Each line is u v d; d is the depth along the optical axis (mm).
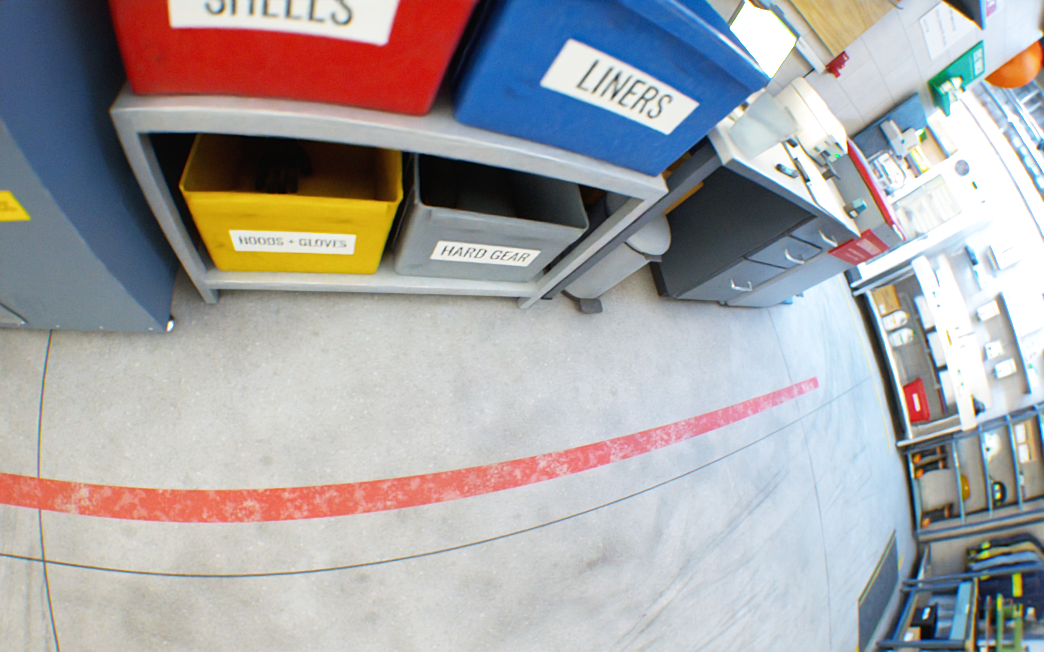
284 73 359
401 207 839
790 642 1165
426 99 455
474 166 1164
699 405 1415
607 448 1145
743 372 1646
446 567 805
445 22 355
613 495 1089
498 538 894
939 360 2329
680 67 450
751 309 1902
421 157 993
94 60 243
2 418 376
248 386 762
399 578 748
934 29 774
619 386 1262
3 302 323
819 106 980
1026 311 1735
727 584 1143
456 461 928
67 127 232
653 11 354
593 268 1151
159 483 577
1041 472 1374
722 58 419
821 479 1698
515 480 976
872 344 3095
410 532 806
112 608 389
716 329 1661
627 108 516
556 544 949
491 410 1026
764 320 1936
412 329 1013
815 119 1002
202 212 524
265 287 772
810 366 2058
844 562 1574
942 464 2344
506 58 416
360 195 941
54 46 164
